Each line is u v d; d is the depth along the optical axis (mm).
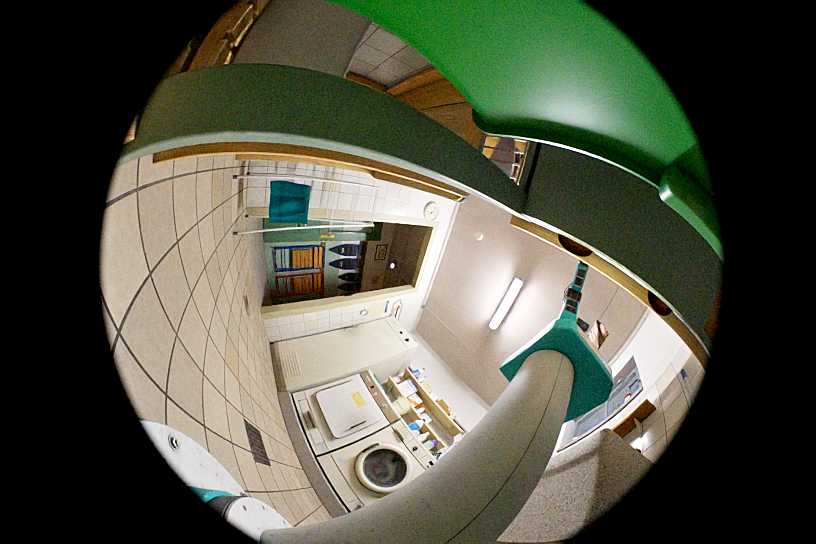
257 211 999
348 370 1570
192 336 208
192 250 259
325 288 3165
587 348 293
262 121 63
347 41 188
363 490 616
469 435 212
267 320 1403
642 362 444
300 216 946
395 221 1841
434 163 156
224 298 497
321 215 1348
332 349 1730
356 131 103
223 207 491
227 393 290
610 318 990
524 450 137
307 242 2572
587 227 234
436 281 2761
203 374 202
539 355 370
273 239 2084
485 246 2087
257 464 203
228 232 586
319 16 106
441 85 575
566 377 271
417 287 2625
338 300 1902
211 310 356
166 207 122
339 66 224
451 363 2594
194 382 150
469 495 89
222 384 284
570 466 174
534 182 306
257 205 982
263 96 54
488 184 223
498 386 1949
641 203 134
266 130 68
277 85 55
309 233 2409
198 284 288
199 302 281
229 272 596
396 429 1173
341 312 1969
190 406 97
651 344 428
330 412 1127
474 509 69
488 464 130
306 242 2561
